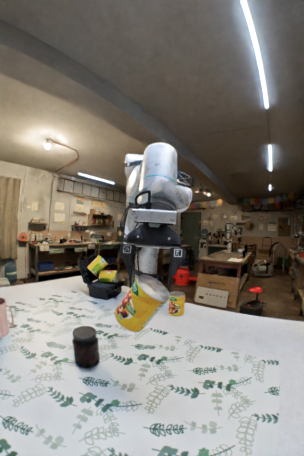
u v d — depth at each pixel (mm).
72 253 4373
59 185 4025
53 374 328
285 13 470
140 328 326
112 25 730
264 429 180
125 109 1503
